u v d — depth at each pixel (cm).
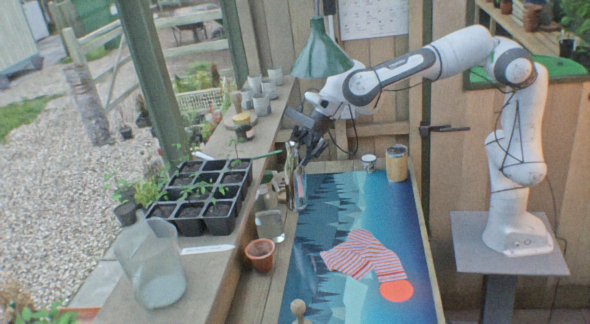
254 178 104.0
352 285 123.9
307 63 114.9
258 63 170.3
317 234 145.2
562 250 195.3
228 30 163.1
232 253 82.5
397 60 122.2
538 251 150.8
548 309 213.0
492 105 167.2
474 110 169.0
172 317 70.1
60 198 374.4
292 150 133.0
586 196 180.8
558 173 177.4
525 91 128.0
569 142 170.5
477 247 157.9
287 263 135.3
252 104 142.0
